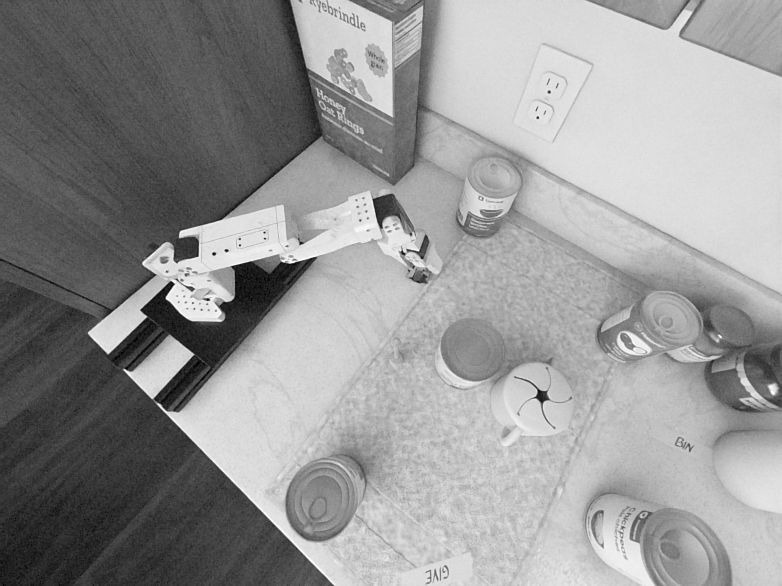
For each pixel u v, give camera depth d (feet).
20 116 1.124
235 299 1.704
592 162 1.614
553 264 1.925
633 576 1.174
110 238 1.587
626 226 1.691
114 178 1.456
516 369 1.416
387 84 1.564
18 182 1.213
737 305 1.635
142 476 4.120
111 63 1.233
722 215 1.433
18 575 3.724
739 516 1.454
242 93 1.705
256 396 1.633
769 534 1.429
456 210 2.086
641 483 1.500
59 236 1.414
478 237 1.968
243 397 1.630
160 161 1.571
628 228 1.693
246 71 1.657
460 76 1.708
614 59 1.266
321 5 1.473
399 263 1.933
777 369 1.369
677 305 1.442
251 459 1.523
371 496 1.458
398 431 1.563
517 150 1.823
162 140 1.525
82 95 1.219
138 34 1.248
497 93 1.653
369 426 1.570
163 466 4.165
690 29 0.320
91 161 1.354
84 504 3.997
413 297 1.849
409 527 1.415
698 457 1.543
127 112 1.358
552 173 1.794
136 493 4.048
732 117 1.180
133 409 4.427
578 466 1.525
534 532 1.410
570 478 1.506
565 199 1.798
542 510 1.444
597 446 1.559
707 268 1.590
